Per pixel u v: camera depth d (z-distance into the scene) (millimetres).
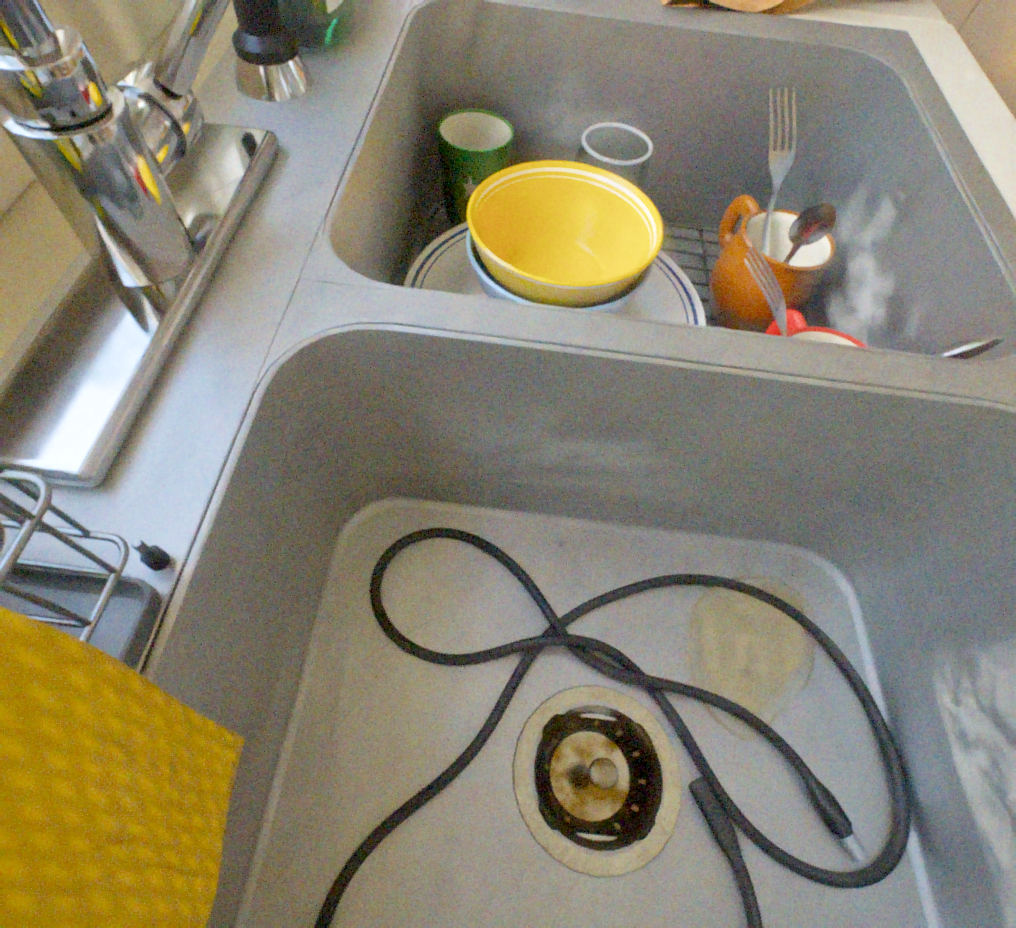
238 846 297
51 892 100
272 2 341
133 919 113
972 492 327
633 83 517
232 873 294
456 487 418
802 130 536
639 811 353
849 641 413
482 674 383
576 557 430
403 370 306
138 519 219
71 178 217
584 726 385
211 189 302
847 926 328
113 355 242
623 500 410
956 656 338
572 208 480
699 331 294
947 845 331
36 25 189
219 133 328
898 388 286
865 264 470
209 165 313
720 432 326
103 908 108
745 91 514
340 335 278
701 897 330
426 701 371
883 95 475
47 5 314
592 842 338
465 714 369
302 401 294
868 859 345
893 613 391
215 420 244
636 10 484
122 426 229
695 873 335
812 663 402
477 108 549
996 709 310
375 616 391
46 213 306
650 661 395
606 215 472
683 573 430
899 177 443
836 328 500
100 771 112
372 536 426
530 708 374
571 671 388
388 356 297
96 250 247
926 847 344
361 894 318
